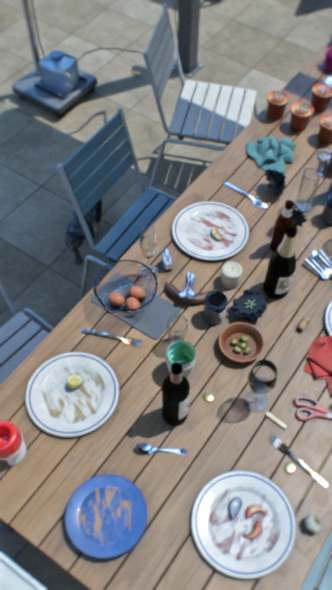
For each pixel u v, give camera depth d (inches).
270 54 154.82
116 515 60.03
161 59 106.76
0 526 88.22
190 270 78.49
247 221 83.46
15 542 87.01
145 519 59.49
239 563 58.06
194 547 59.32
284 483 63.06
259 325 73.95
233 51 155.23
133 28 160.12
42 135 135.85
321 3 168.79
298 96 99.05
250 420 66.94
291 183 87.77
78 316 74.16
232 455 64.64
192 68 149.36
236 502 61.66
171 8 165.86
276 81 148.58
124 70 149.84
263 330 73.56
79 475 63.10
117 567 58.16
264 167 89.26
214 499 61.48
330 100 98.63
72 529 58.85
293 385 69.46
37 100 137.48
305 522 59.79
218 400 68.22
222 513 61.01
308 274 78.51
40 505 61.30
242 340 71.91
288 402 68.25
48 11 163.84
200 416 67.08
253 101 116.48
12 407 67.24
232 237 81.50
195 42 144.12
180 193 126.60
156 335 72.68
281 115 95.05
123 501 60.82
